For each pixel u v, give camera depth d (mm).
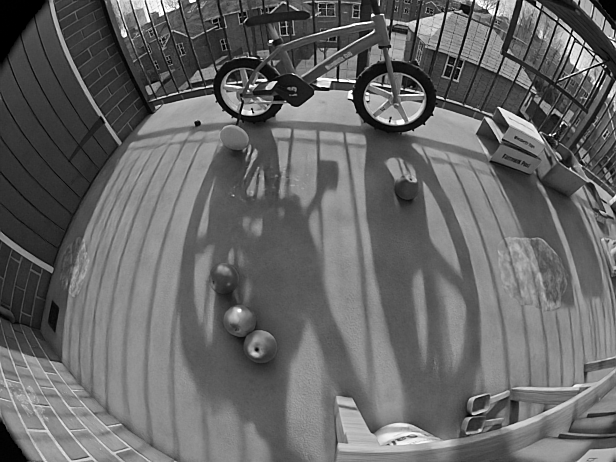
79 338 425
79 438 134
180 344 459
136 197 684
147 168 756
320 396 415
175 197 668
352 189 657
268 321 493
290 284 533
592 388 112
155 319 485
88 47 348
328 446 358
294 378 434
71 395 254
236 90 661
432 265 546
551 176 631
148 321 481
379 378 429
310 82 645
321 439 366
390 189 657
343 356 456
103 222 640
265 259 562
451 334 463
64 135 480
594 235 571
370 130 792
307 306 509
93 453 128
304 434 373
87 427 195
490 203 637
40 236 451
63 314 453
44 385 171
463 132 819
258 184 675
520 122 607
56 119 390
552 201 655
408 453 142
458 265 543
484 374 406
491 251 558
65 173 557
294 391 421
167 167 744
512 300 486
